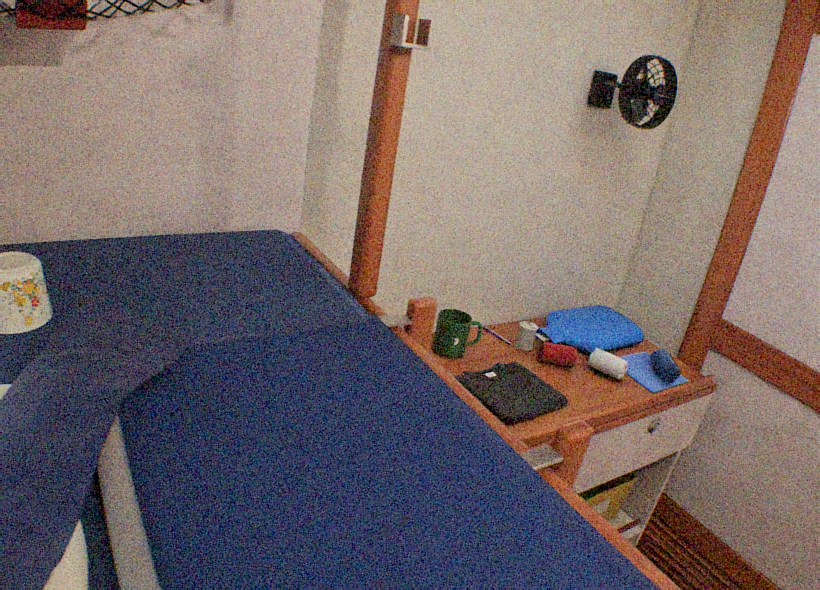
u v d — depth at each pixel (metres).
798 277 1.358
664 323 1.747
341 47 1.089
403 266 1.389
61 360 0.541
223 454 0.499
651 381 1.455
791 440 1.396
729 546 1.560
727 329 1.534
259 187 1.024
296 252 0.955
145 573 0.348
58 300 0.690
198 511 0.433
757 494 1.483
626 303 1.866
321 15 0.946
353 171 1.217
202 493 0.451
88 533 0.394
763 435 1.464
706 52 1.526
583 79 1.424
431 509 0.482
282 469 0.497
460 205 1.397
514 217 1.502
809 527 1.353
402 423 0.583
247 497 0.459
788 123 1.336
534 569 0.435
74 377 0.519
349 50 1.099
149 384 0.567
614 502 1.677
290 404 0.584
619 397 1.365
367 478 0.505
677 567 1.717
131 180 0.905
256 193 1.026
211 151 0.953
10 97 0.759
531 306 1.681
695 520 1.653
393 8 0.708
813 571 1.341
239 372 0.618
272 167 1.021
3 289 0.587
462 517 0.478
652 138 1.649
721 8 1.465
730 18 1.448
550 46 1.330
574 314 1.627
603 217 1.681
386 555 0.430
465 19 1.192
